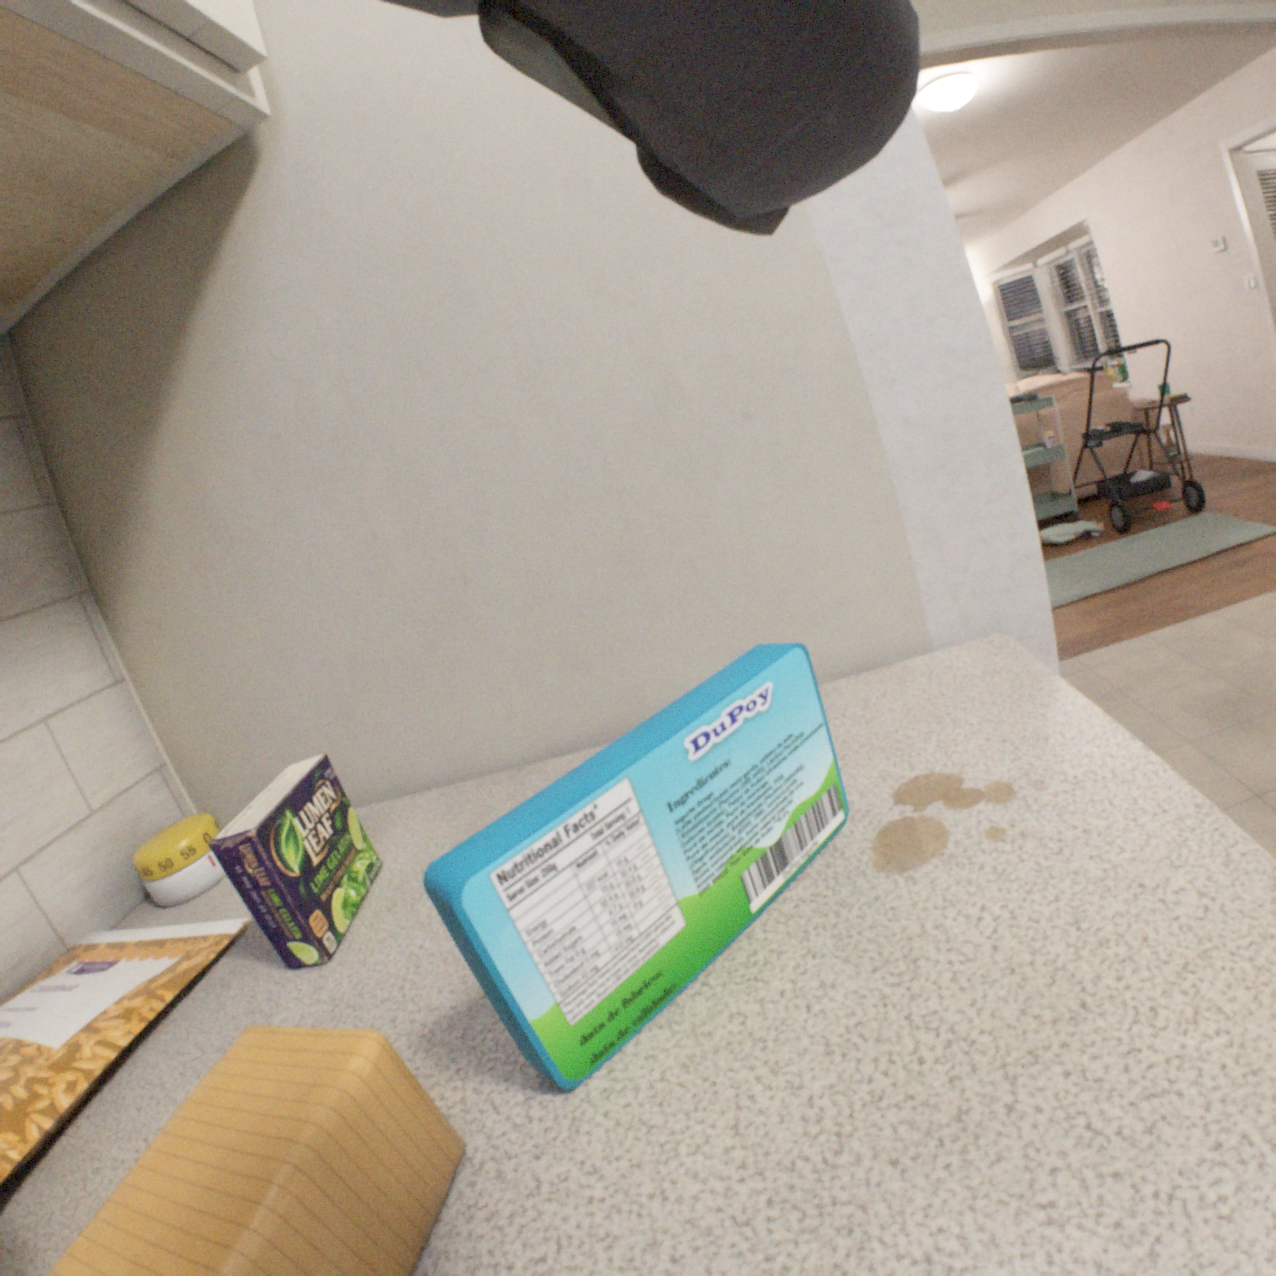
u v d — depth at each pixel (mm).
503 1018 178
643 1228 130
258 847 264
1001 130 3151
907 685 358
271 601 437
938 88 2396
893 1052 155
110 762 430
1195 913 150
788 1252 114
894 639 399
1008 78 2436
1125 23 1408
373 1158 131
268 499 414
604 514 395
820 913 217
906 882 215
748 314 350
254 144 336
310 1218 109
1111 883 175
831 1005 178
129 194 322
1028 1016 148
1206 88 2572
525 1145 162
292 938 275
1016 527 369
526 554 408
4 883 320
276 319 374
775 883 232
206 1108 132
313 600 433
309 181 343
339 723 461
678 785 202
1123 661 2040
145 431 407
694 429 374
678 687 424
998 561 377
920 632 396
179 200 351
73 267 360
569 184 335
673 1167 144
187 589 442
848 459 369
